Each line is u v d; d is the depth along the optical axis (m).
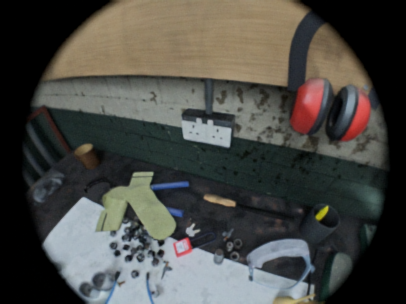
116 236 0.481
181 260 0.431
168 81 0.444
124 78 0.488
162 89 0.468
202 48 0.299
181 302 0.355
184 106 0.480
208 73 0.328
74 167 0.727
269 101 0.383
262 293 0.363
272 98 0.376
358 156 0.377
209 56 0.305
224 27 0.262
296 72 0.224
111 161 0.751
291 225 0.496
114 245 0.442
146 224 0.484
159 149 0.655
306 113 0.228
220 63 0.306
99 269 0.406
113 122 0.651
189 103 0.467
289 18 0.219
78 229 0.494
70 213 0.539
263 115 0.412
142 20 0.295
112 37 0.340
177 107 0.491
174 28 0.289
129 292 0.368
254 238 0.472
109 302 0.344
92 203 0.573
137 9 0.282
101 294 0.356
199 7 0.252
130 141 0.692
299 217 0.514
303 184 0.506
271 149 0.468
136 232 0.455
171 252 0.448
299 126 0.250
